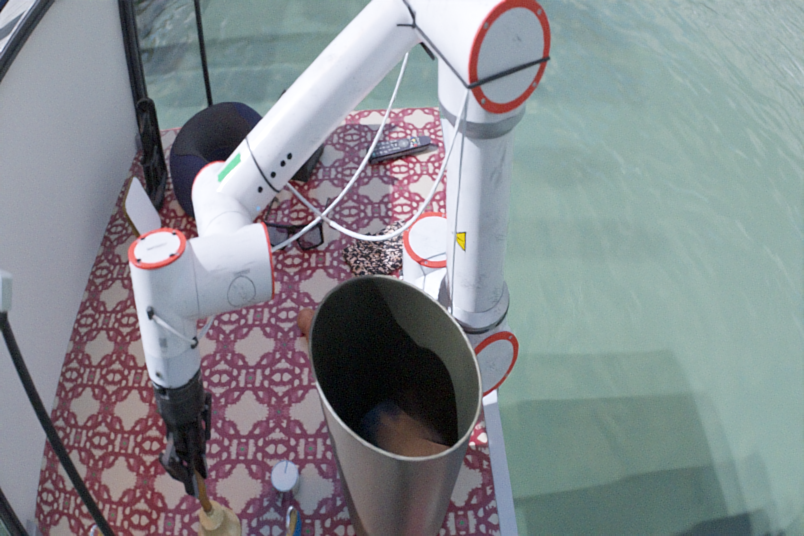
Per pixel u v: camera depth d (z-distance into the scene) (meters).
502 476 0.970
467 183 0.740
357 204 1.411
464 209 0.764
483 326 0.860
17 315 0.862
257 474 0.956
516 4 0.596
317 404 1.053
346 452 0.716
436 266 0.966
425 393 0.893
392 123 1.637
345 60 0.730
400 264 1.274
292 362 1.112
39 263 0.976
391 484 0.696
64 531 0.821
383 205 1.410
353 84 0.740
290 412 1.040
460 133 0.708
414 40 0.755
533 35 0.628
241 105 1.464
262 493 0.934
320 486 0.949
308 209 1.398
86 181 1.227
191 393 0.700
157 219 1.340
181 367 0.674
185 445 0.731
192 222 1.366
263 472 0.959
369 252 1.282
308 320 1.131
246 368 1.098
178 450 0.746
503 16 0.596
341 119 0.765
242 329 1.159
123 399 1.031
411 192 1.442
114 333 1.136
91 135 1.248
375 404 0.929
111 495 0.894
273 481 0.923
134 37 1.427
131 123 1.520
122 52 1.421
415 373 0.890
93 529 0.779
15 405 0.815
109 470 0.926
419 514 0.755
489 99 0.645
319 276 1.258
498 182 0.740
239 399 1.052
